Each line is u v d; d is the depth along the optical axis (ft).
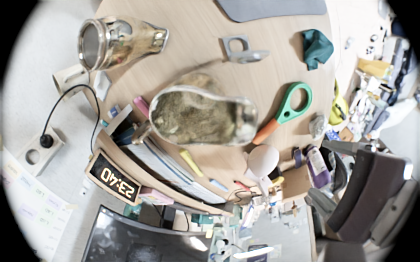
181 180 0.993
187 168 1.016
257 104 0.529
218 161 0.881
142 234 0.430
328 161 0.682
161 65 0.426
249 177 0.571
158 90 0.519
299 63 0.329
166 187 0.668
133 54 0.255
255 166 0.580
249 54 0.203
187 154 0.821
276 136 0.656
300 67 0.341
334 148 0.237
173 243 0.604
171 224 0.917
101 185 0.297
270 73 0.410
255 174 0.586
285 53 0.321
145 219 0.840
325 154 0.751
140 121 0.676
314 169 0.521
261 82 0.449
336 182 0.478
